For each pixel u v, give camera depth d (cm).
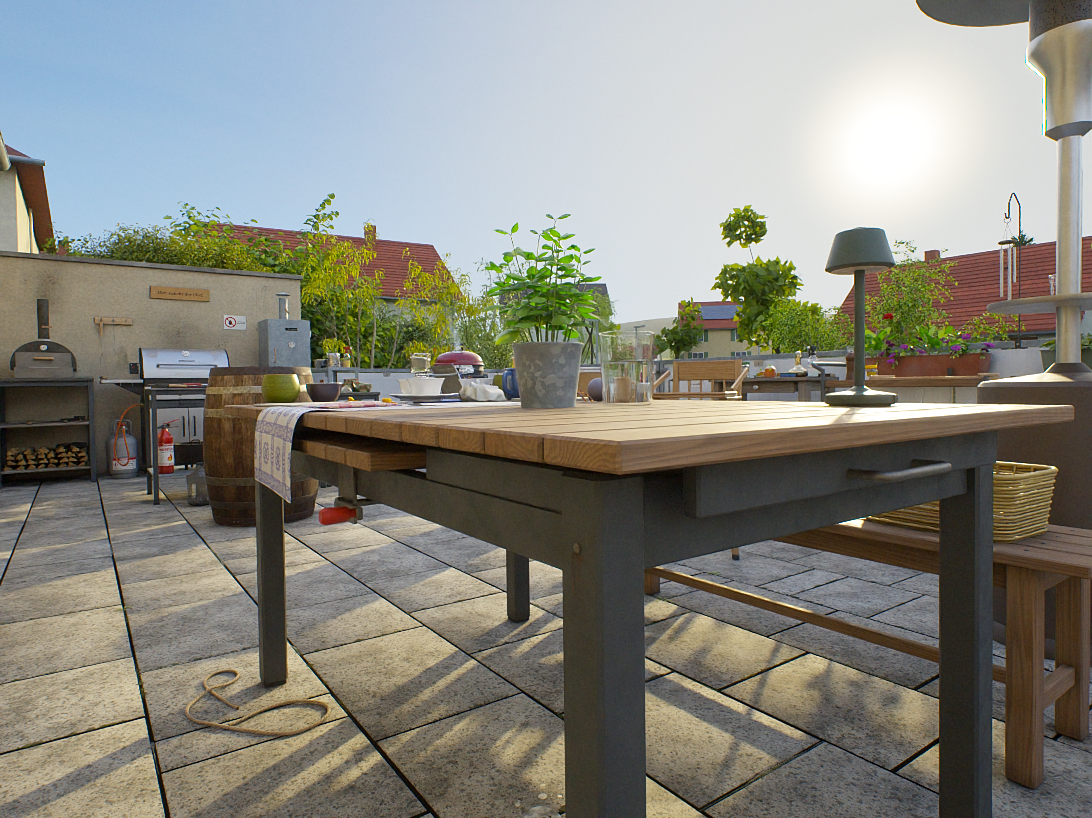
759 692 166.3
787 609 184.0
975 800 105.4
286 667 174.8
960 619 106.4
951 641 107.6
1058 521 183.3
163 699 166.8
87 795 127.7
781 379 465.0
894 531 145.2
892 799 123.1
